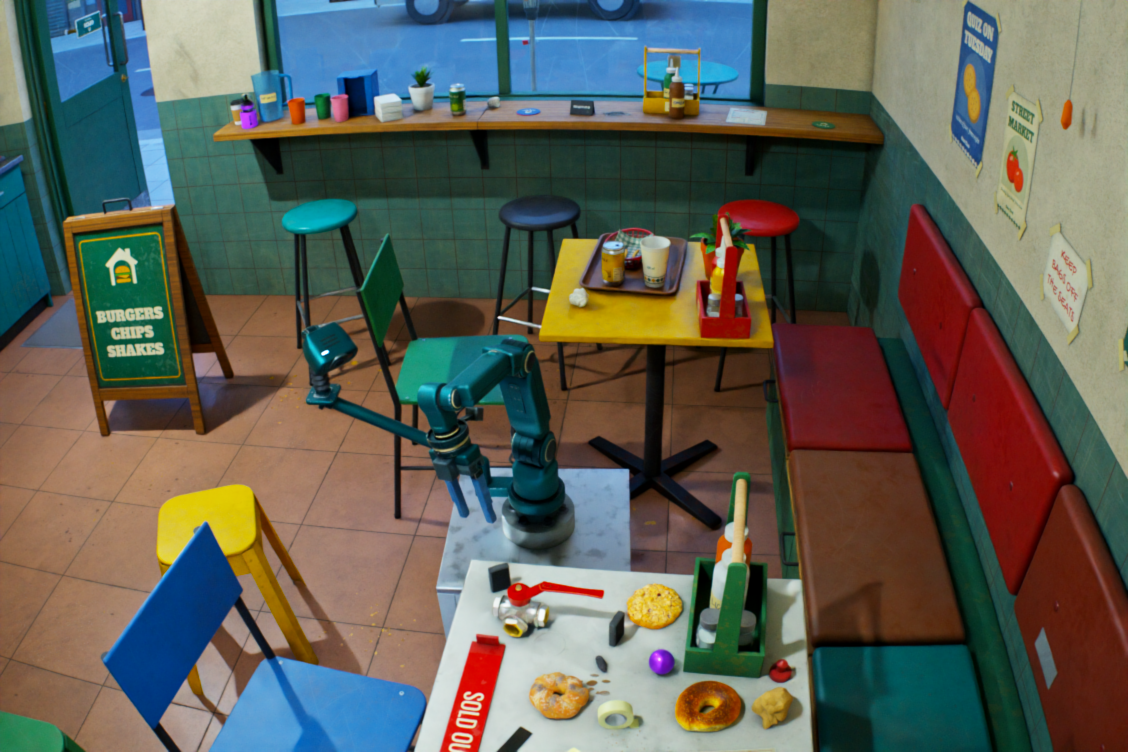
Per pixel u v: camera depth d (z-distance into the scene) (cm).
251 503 222.4
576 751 124.2
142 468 306.1
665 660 138.4
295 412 336.6
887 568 196.5
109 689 218.0
